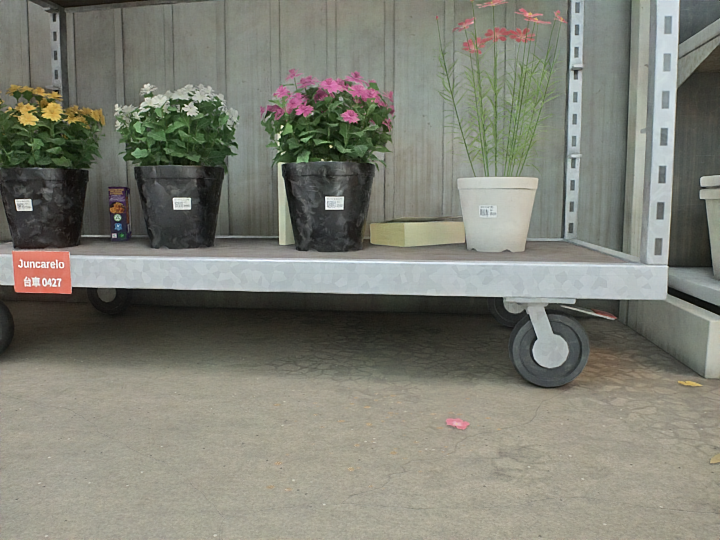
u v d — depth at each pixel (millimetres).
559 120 1342
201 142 1039
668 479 567
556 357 845
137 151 1036
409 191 1415
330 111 1017
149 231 1092
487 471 593
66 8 1404
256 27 1422
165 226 1067
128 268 870
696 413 745
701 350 906
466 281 795
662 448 640
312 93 993
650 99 745
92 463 606
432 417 745
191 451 641
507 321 1266
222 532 481
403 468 601
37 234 1086
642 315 1185
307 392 844
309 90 997
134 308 1506
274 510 517
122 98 1493
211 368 964
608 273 765
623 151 1328
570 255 936
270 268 836
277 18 1407
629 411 757
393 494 547
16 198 1064
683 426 702
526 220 1002
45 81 1525
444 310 1430
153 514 508
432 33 1361
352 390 853
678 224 1269
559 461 613
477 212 997
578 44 1226
